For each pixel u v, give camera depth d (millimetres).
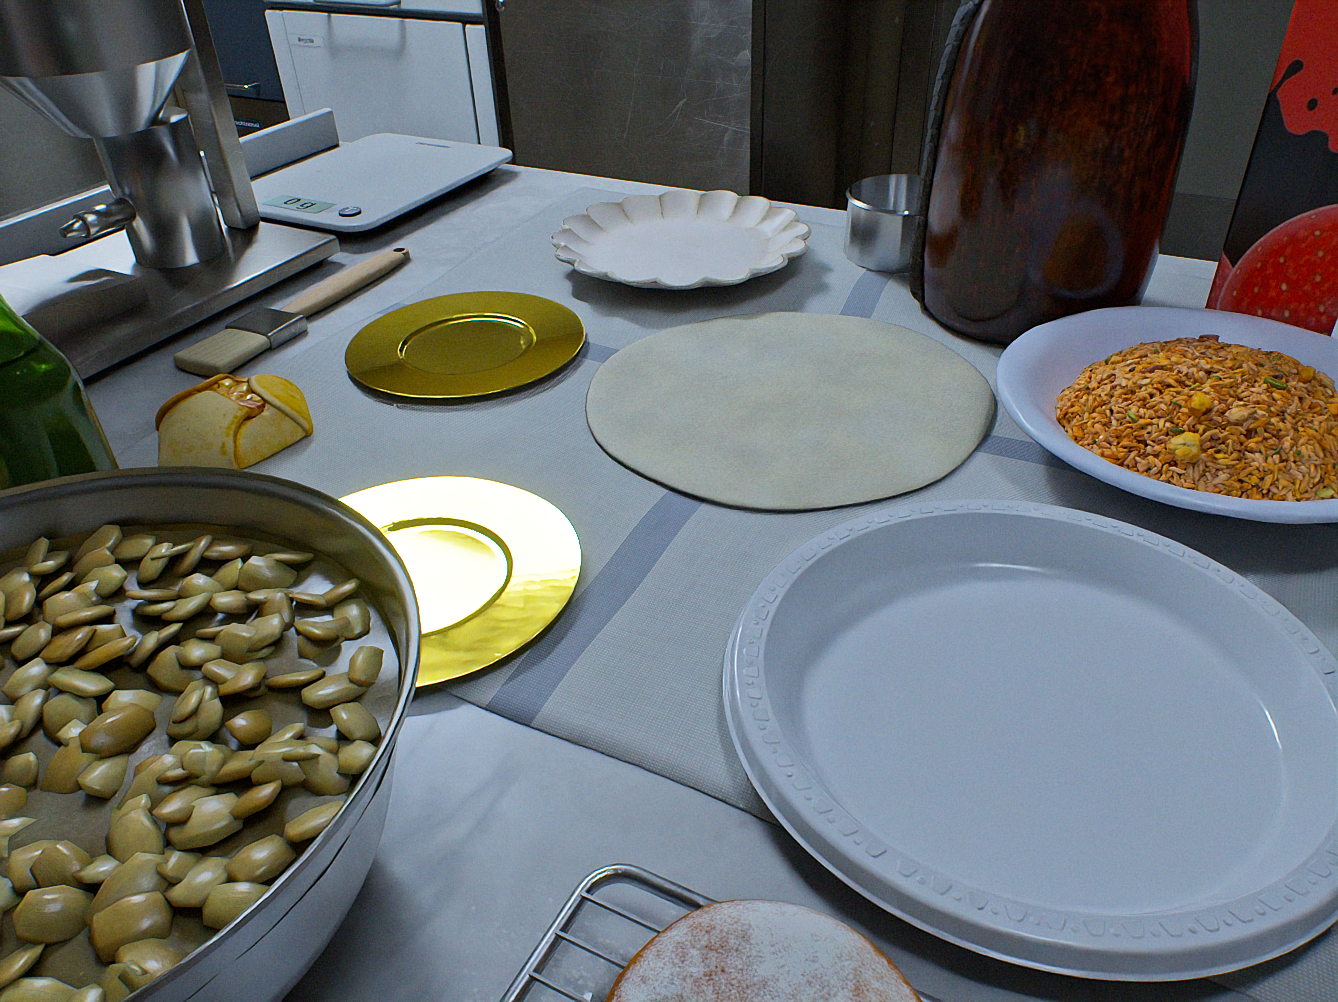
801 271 733
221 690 288
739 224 784
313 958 267
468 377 609
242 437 539
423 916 324
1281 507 428
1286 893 296
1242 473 460
